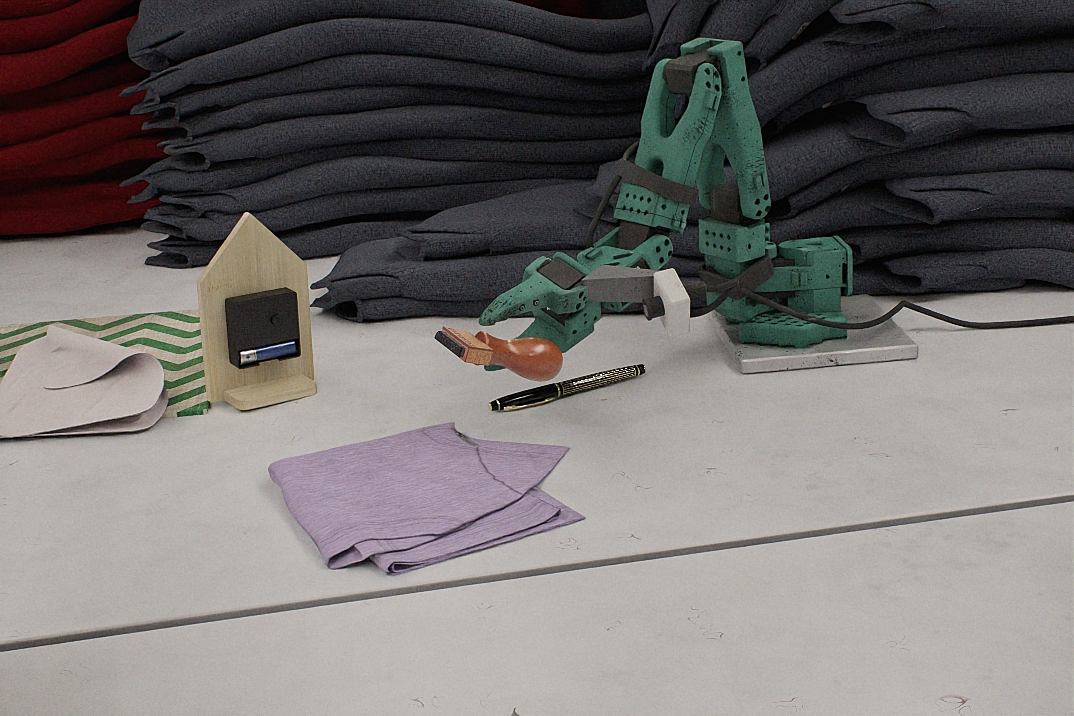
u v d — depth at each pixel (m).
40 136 1.800
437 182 1.704
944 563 0.961
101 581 1.010
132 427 1.250
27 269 1.740
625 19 1.736
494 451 1.163
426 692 0.859
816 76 1.423
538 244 1.473
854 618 0.905
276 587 0.987
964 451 1.116
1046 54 1.411
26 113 1.783
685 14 1.452
